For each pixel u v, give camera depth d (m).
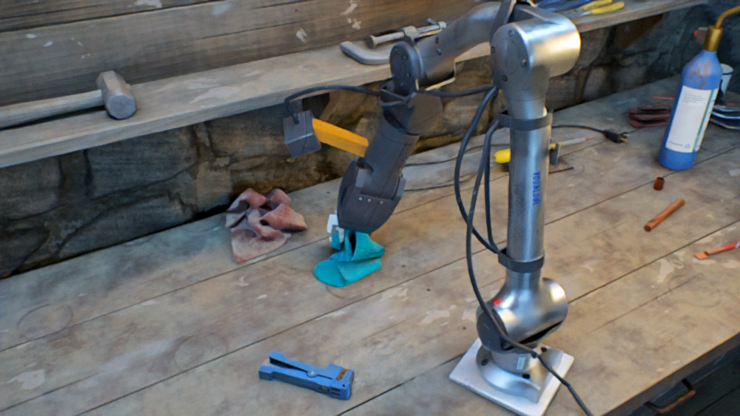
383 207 1.003
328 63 1.096
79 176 1.093
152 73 1.026
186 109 0.936
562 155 1.441
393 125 0.919
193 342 0.950
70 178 1.090
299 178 1.326
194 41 1.037
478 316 0.836
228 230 1.195
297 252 1.136
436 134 1.476
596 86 1.689
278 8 1.086
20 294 1.044
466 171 1.379
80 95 0.906
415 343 0.945
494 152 1.452
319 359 0.920
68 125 0.891
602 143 1.487
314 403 0.853
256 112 1.195
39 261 1.128
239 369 0.905
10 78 0.923
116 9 0.952
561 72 0.678
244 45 1.085
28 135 0.865
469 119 1.503
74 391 0.874
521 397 0.849
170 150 1.137
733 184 1.328
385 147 0.935
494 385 0.857
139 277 1.079
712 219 1.219
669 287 1.052
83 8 0.928
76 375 0.898
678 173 1.367
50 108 0.885
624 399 0.858
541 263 0.781
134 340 0.954
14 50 0.908
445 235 1.178
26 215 1.070
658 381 0.888
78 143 0.869
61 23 0.928
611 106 1.663
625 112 1.631
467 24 0.729
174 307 1.015
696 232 1.183
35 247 1.104
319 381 0.861
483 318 0.814
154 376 0.895
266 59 1.113
